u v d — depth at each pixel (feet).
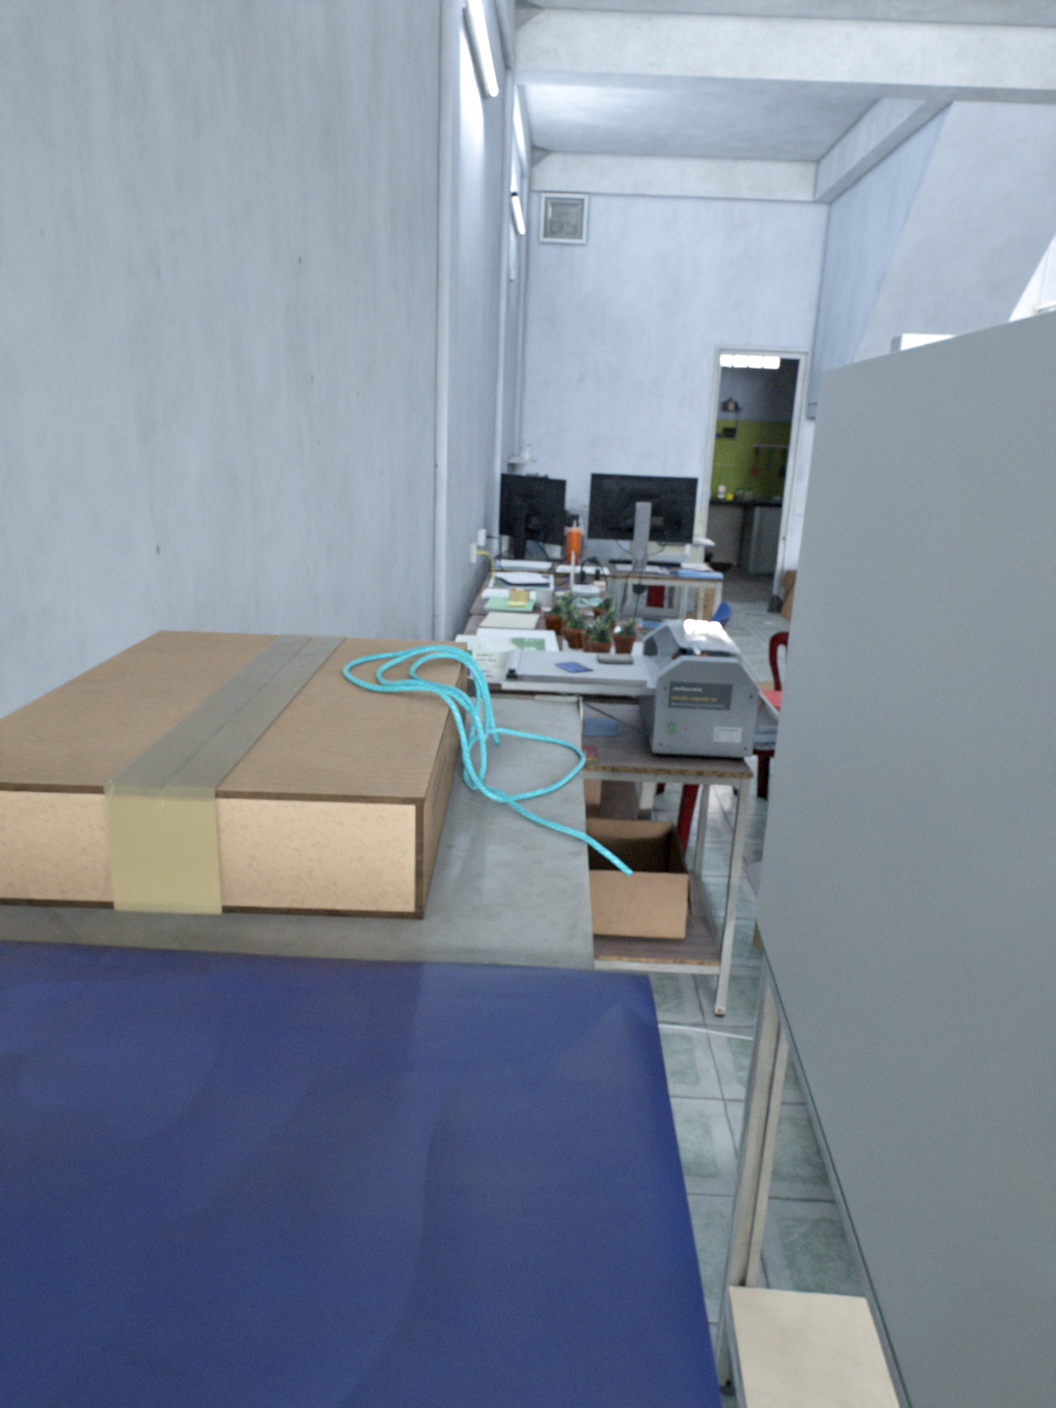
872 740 2.872
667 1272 0.812
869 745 2.899
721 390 35.594
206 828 1.365
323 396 5.447
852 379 3.343
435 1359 0.728
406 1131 0.964
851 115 22.366
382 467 7.359
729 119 23.025
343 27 5.499
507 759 2.101
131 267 2.984
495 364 18.759
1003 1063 1.898
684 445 28.640
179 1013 1.129
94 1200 0.866
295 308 4.802
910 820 2.506
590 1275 0.805
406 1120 0.979
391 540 7.915
